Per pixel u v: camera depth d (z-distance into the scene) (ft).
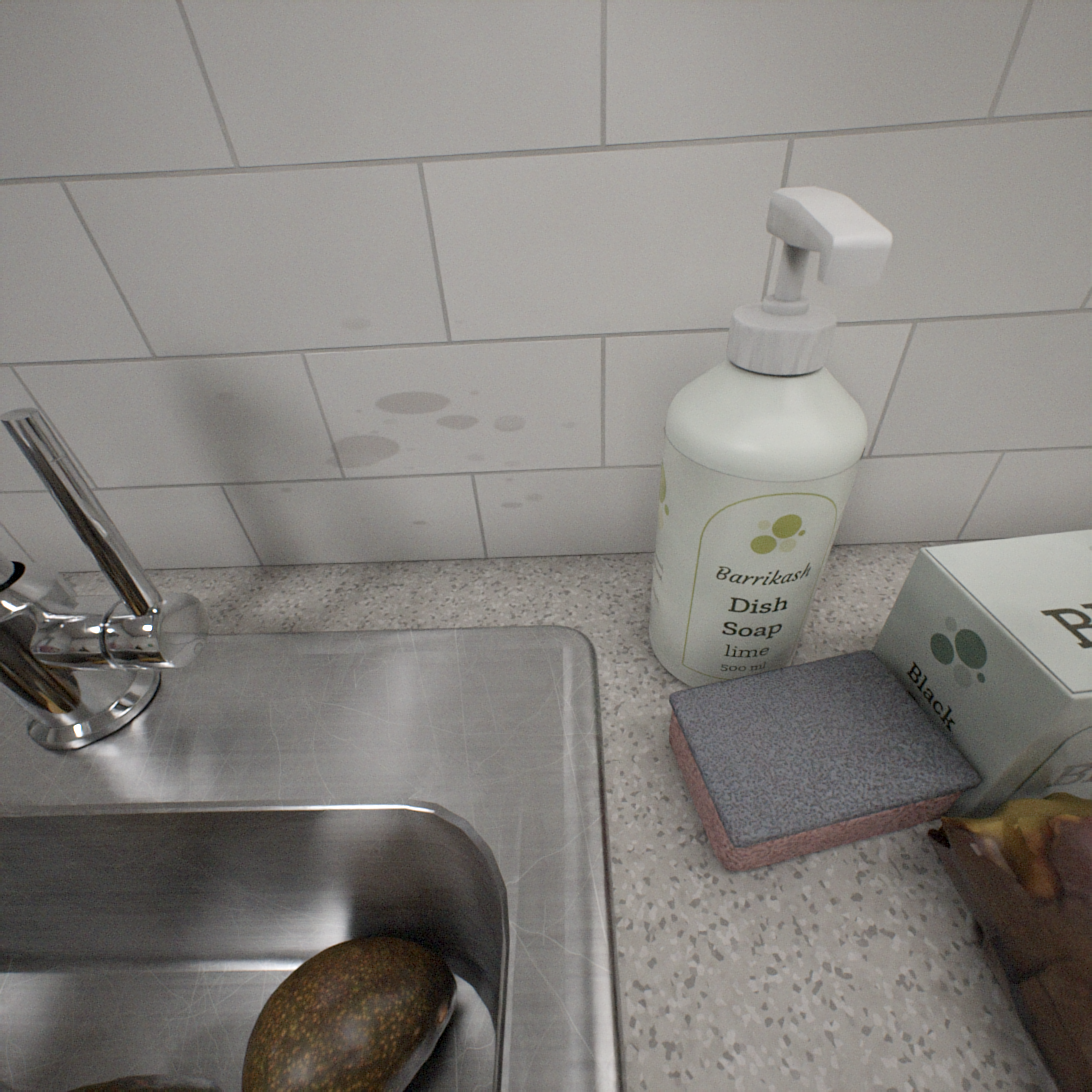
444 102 0.679
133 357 0.883
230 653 0.963
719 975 0.578
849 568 1.068
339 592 1.090
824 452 0.585
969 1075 0.512
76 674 0.794
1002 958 0.528
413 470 1.014
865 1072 0.517
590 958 0.585
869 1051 0.528
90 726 0.828
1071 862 0.502
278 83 0.669
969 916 0.609
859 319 0.840
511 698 0.862
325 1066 0.754
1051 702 0.534
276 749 0.810
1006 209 0.749
